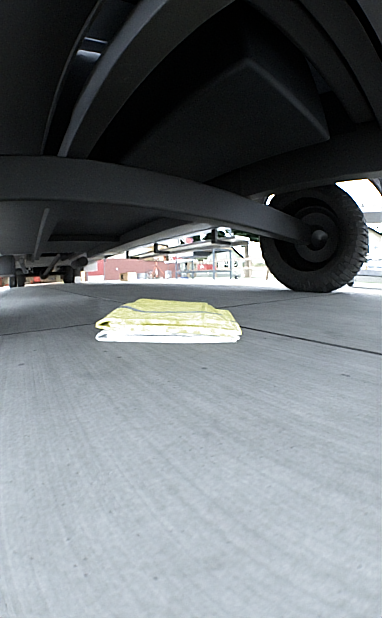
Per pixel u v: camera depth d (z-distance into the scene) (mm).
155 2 135
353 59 238
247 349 266
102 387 172
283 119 474
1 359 215
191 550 51
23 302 912
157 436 116
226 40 296
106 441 109
